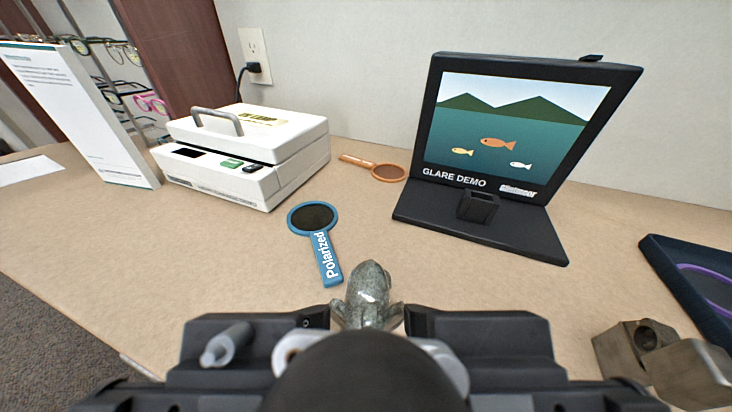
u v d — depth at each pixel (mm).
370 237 286
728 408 163
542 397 67
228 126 334
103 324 190
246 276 233
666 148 354
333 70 474
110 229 278
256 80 552
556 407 68
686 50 292
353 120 523
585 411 66
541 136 283
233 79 581
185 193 344
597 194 394
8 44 238
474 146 320
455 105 299
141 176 331
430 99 306
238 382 70
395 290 228
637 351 157
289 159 322
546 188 317
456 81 283
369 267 181
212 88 537
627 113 347
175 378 71
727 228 333
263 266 244
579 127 264
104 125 283
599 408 66
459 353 78
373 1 382
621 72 227
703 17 274
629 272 259
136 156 316
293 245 270
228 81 570
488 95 279
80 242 260
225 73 557
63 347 935
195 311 202
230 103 590
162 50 430
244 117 370
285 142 304
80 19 660
